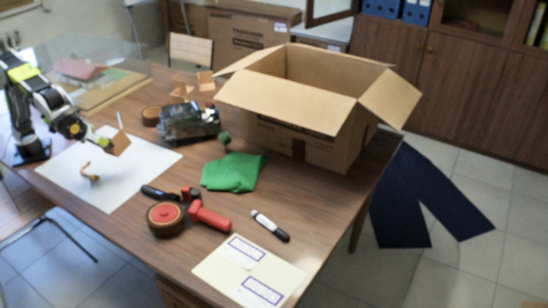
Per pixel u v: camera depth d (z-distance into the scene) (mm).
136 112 1541
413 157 2469
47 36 2836
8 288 1579
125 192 1136
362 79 1326
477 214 2037
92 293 1604
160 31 3916
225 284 878
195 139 1382
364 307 1582
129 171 1220
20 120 1149
